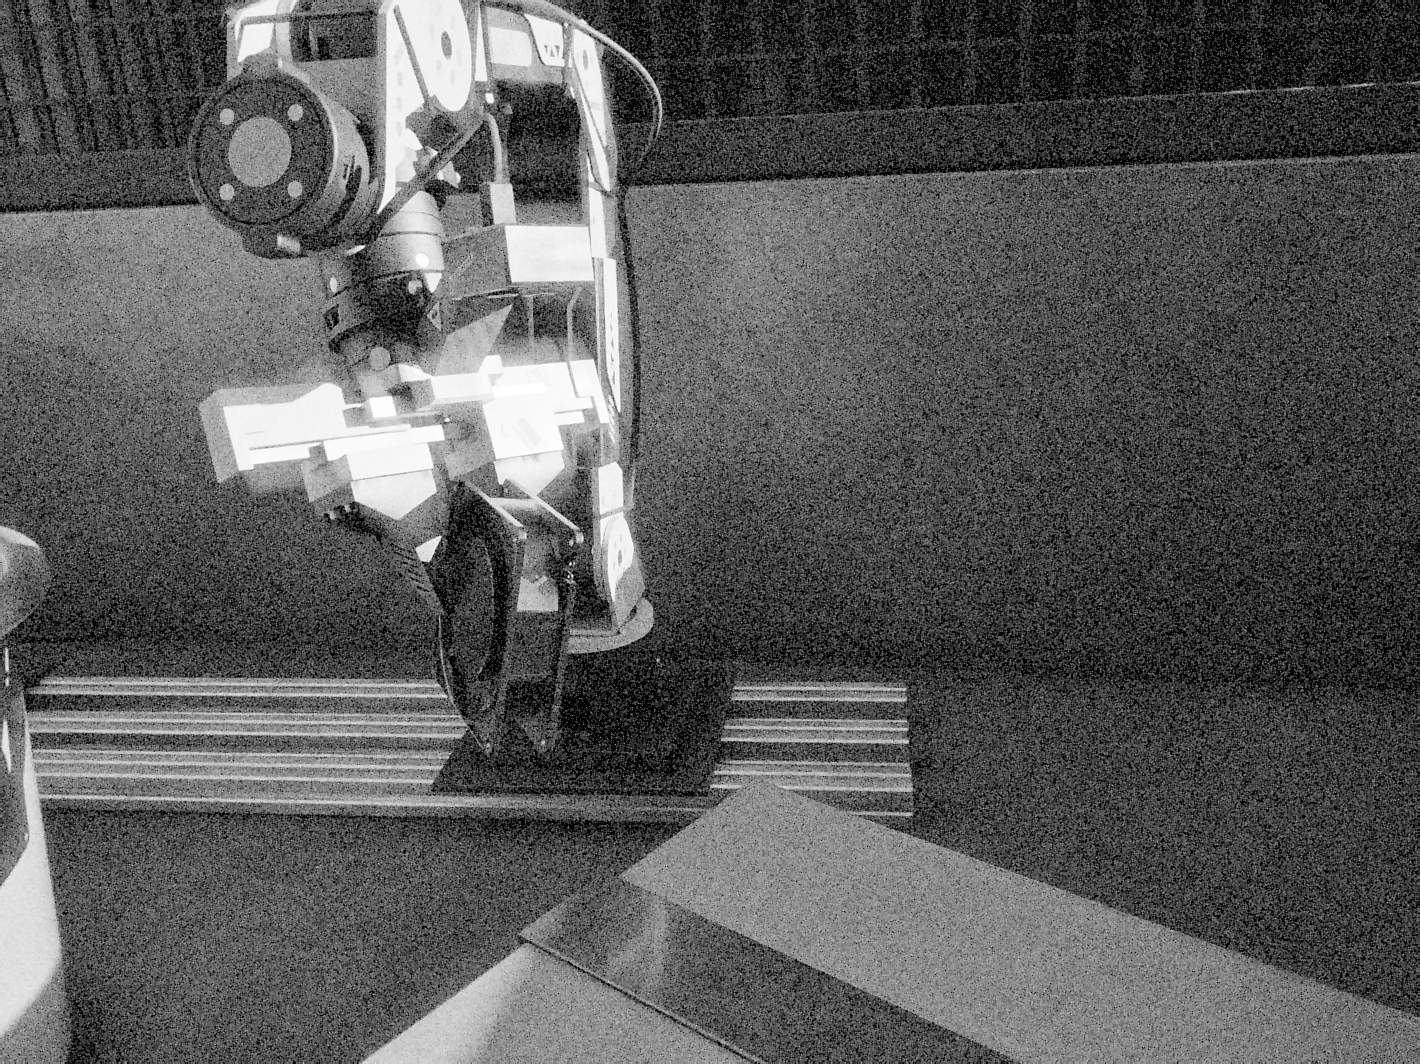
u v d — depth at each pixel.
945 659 1.007
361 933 0.713
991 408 0.930
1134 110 0.868
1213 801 0.801
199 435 1.080
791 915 0.454
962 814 0.801
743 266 0.932
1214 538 0.929
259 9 0.500
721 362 0.961
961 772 0.852
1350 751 0.853
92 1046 0.634
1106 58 0.941
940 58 0.965
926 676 0.999
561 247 0.456
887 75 0.977
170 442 1.088
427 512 0.503
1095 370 0.905
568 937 0.445
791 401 0.960
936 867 0.478
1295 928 0.676
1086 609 0.968
